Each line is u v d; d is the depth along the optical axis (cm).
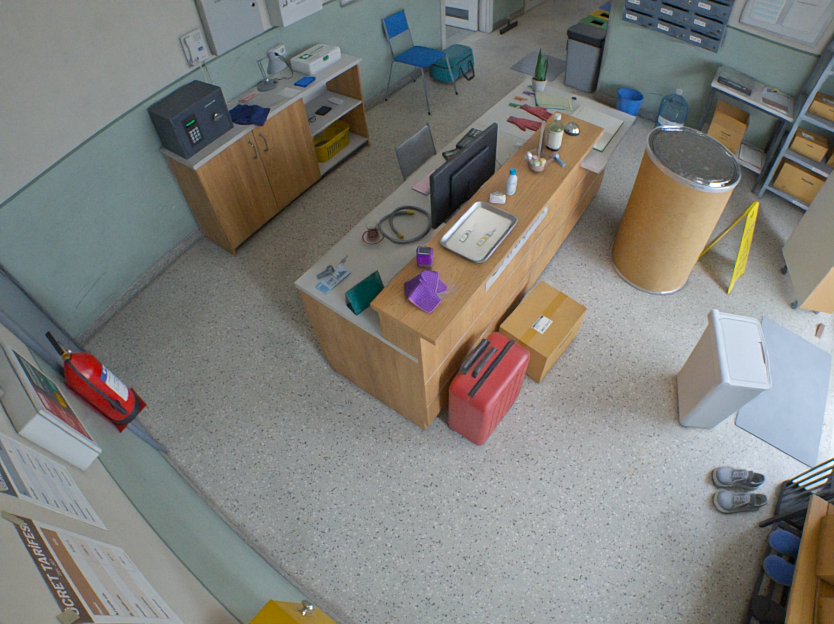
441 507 215.6
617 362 256.9
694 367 221.6
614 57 384.6
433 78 450.2
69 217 237.1
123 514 94.3
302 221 337.9
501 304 237.8
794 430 219.0
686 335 264.3
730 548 187.6
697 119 373.4
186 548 113.6
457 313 161.1
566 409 242.3
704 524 197.2
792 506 194.1
